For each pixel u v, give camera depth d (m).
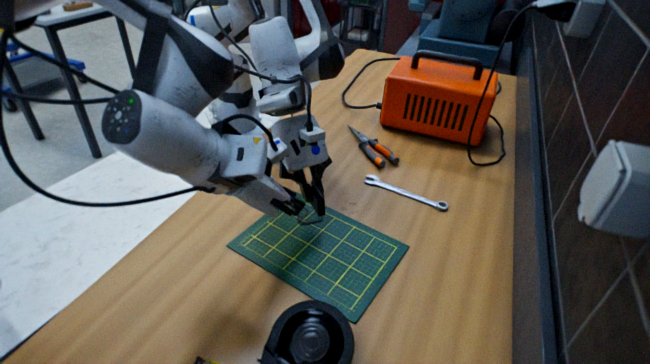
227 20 1.126
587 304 0.459
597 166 0.412
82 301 0.657
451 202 0.925
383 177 0.991
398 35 3.175
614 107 0.548
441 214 0.888
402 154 1.085
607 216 0.379
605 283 0.431
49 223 0.937
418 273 0.744
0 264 0.834
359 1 4.094
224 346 0.606
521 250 0.740
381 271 0.739
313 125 0.777
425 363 0.602
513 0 1.990
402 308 0.679
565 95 0.831
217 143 0.543
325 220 0.845
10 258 0.848
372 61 1.652
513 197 0.954
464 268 0.761
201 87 0.535
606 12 0.717
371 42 4.350
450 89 1.056
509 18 1.841
